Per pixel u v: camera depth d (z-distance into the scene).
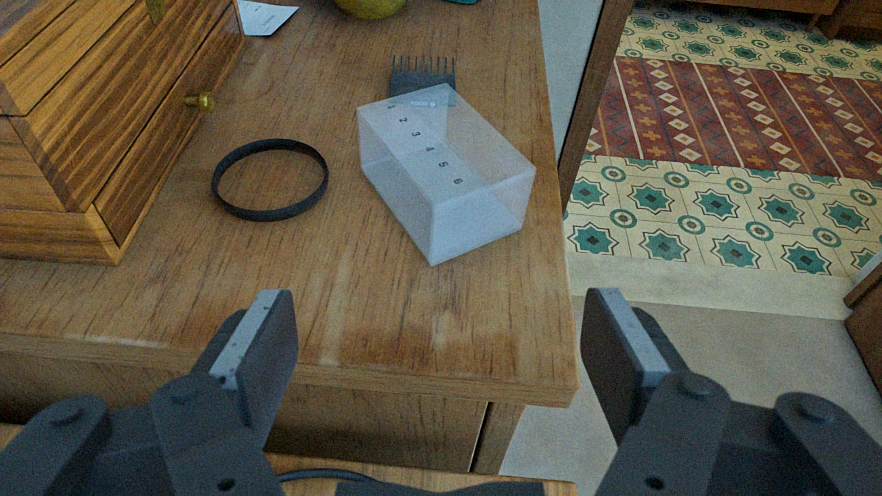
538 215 0.316
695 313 1.331
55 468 0.080
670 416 0.089
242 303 0.264
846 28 2.391
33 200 0.240
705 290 1.381
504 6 0.501
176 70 0.322
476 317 0.265
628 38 2.294
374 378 0.252
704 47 2.277
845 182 1.711
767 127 1.888
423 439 0.340
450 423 0.318
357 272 0.280
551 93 0.930
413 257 0.289
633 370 0.104
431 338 0.256
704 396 0.092
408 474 0.300
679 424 0.087
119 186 0.272
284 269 0.279
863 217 1.602
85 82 0.240
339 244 0.293
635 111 1.910
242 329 0.117
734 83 2.080
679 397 0.094
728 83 2.077
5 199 0.240
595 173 1.675
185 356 0.251
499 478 0.302
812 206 1.624
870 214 1.613
